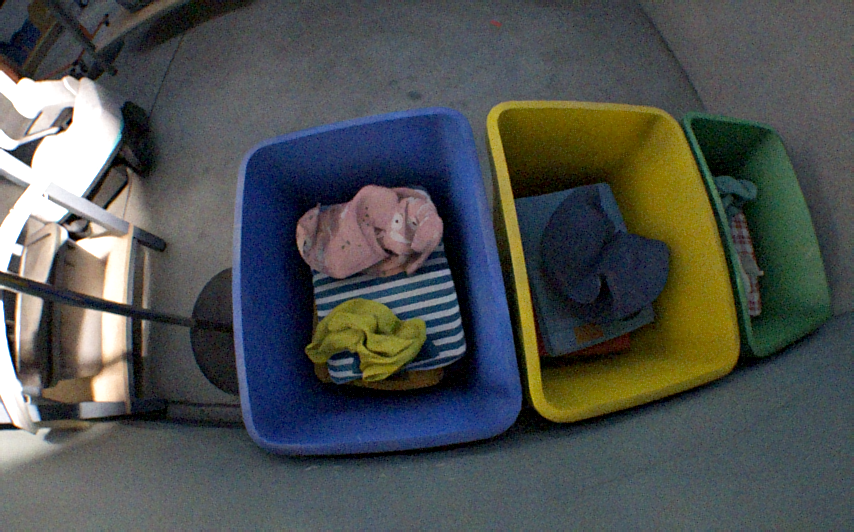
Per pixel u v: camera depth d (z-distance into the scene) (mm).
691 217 576
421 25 1136
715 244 517
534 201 768
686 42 1028
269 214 625
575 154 722
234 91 1079
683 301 620
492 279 503
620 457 331
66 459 261
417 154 675
